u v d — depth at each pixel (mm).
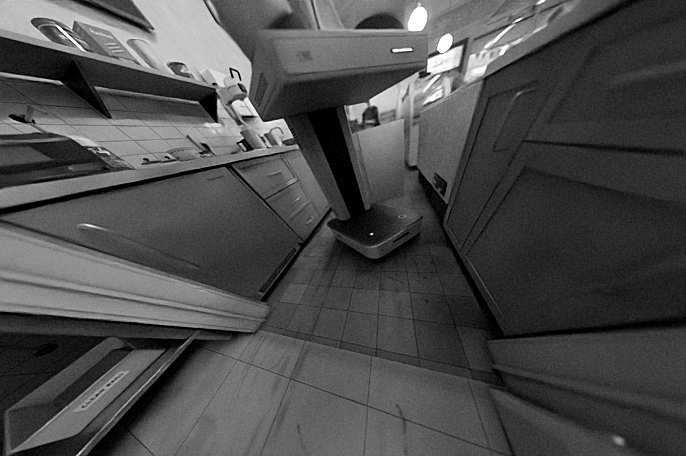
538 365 299
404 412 411
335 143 670
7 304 273
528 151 314
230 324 617
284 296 868
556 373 265
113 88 727
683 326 170
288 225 1045
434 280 721
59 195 327
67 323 366
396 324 600
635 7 170
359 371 506
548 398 283
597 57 206
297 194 1165
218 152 1173
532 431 267
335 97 470
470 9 3909
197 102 1067
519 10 832
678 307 158
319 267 1008
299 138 608
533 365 311
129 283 394
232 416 490
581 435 191
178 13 1008
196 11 1109
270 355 618
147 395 605
